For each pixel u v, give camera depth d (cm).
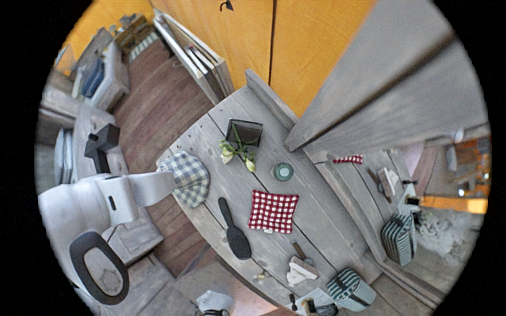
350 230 40.9
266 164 43.4
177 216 124.5
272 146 44.0
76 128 51.3
